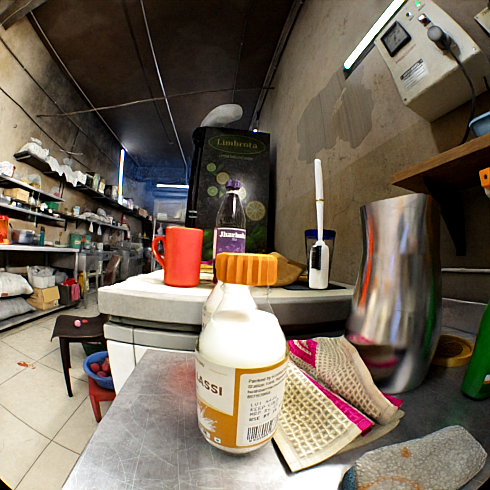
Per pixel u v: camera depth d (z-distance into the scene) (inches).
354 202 26.62
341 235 29.75
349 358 6.41
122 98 100.89
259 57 76.79
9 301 40.52
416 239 5.97
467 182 8.44
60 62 51.82
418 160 14.89
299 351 9.23
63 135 84.22
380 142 20.37
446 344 7.30
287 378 5.98
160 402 5.41
